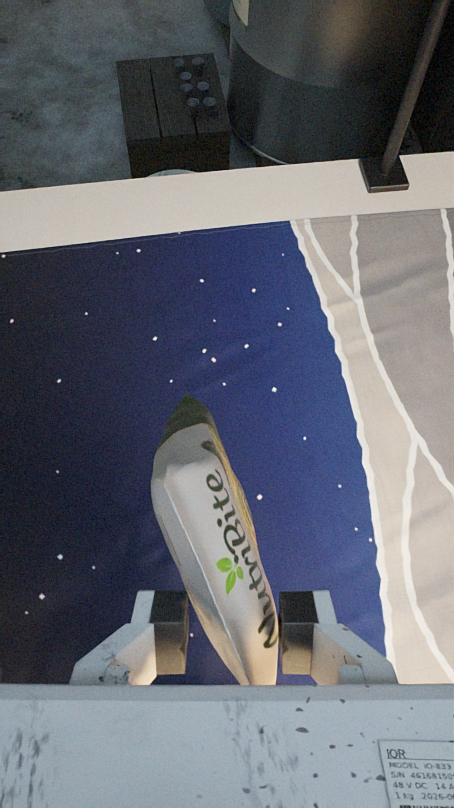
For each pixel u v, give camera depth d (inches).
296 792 4.29
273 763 4.51
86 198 33.37
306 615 6.67
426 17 61.66
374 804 4.20
